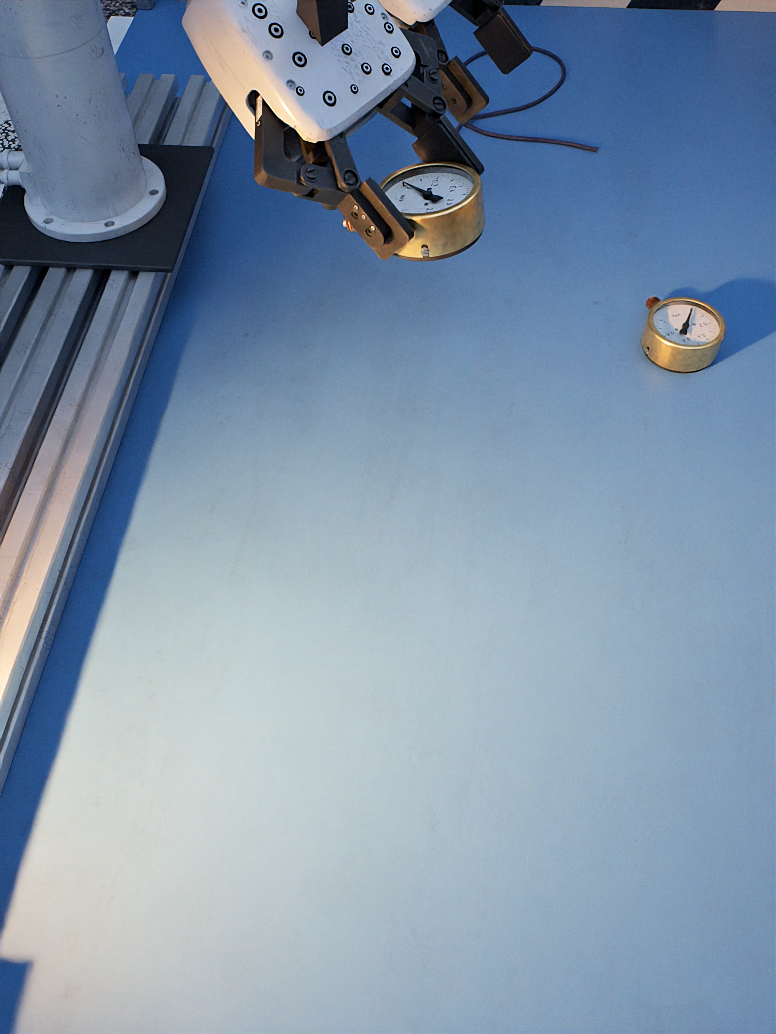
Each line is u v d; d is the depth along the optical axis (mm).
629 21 1097
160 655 618
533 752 574
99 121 739
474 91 659
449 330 795
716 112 982
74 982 503
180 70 1051
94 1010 495
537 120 979
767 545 660
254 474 706
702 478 696
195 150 878
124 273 785
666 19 1099
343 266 847
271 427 734
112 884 532
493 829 547
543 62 1047
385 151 951
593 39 1075
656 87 1013
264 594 644
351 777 567
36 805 560
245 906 524
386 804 556
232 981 502
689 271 834
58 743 583
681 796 556
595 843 541
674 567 651
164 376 769
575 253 852
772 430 723
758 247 852
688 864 533
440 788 562
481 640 620
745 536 665
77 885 532
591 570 651
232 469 710
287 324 803
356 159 944
